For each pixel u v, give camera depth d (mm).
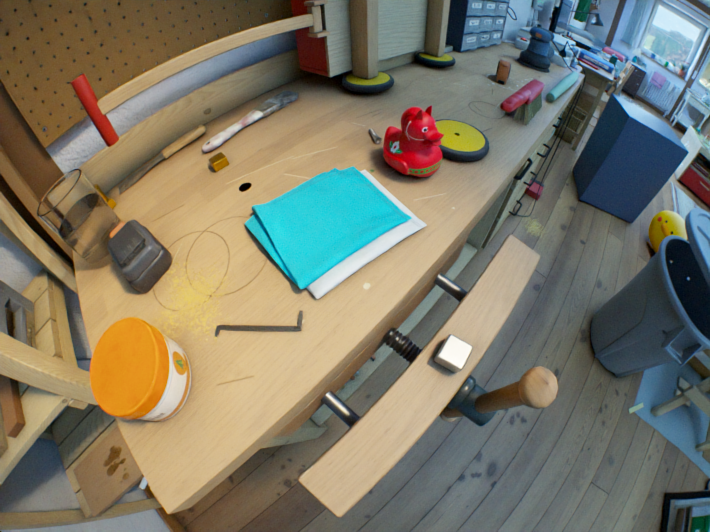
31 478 264
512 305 262
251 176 375
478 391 266
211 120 490
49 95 213
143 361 173
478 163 385
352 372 311
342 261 287
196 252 303
